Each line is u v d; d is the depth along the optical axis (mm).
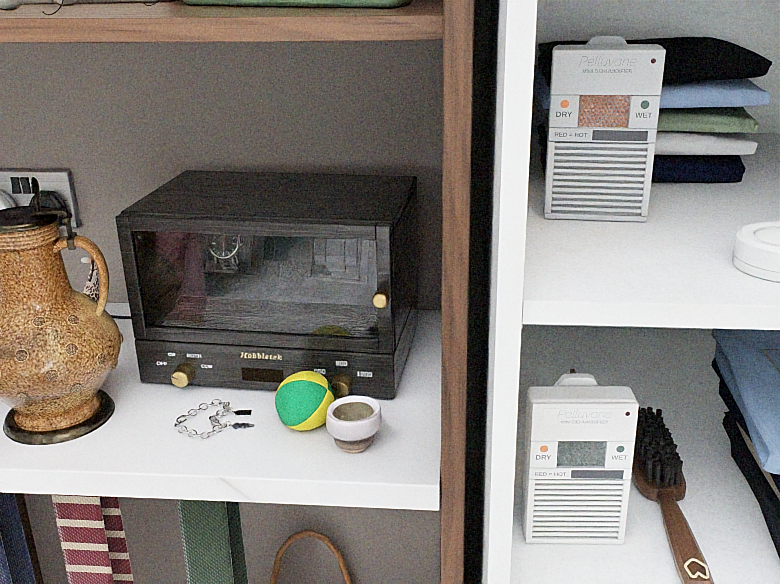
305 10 739
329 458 842
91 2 882
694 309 570
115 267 1205
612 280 612
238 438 880
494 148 722
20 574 1136
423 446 859
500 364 595
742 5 1004
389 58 1051
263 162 1121
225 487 821
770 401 743
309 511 1345
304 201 941
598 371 1063
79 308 869
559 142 723
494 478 634
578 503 742
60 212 839
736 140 837
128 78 1094
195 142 1120
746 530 775
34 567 1428
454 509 819
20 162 1156
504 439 619
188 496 830
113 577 1122
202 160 1129
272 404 944
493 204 716
